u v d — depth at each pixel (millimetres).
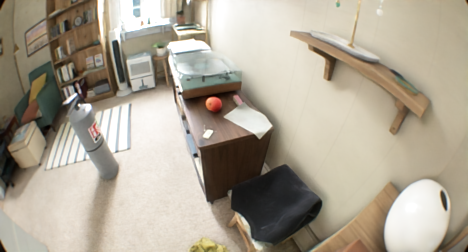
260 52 952
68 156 1239
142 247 830
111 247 762
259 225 627
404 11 222
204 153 769
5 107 742
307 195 668
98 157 1033
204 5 1678
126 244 815
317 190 740
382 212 296
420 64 240
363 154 489
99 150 1024
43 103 1181
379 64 340
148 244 856
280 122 934
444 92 183
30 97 1178
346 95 520
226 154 831
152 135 1617
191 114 879
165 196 1155
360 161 504
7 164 664
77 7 1259
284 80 823
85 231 776
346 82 507
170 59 1486
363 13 354
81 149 1345
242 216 665
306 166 796
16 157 737
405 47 269
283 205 680
